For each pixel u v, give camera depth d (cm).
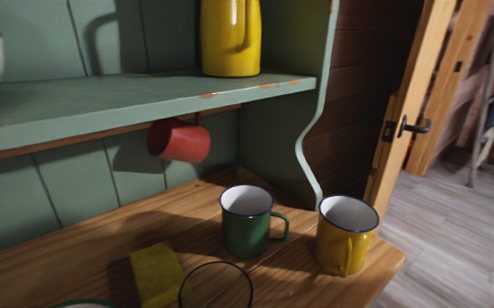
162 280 34.6
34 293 35.3
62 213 45.6
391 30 102.9
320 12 39.6
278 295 35.7
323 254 38.8
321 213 37.4
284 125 52.5
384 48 103.8
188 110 29.7
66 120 22.2
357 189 140.9
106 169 47.9
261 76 42.5
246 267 39.9
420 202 199.3
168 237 45.5
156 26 44.7
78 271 38.6
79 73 39.9
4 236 41.3
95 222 48.4
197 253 42.3
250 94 34.9
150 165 53.6
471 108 282.1
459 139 298.1
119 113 24.9
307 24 41.9
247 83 36.8
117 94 29.7
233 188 43.5
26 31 34.5
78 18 37.5
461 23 185.0
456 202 200.0
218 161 65.6
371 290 36.6
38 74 36.8
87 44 39.3
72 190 45.4
